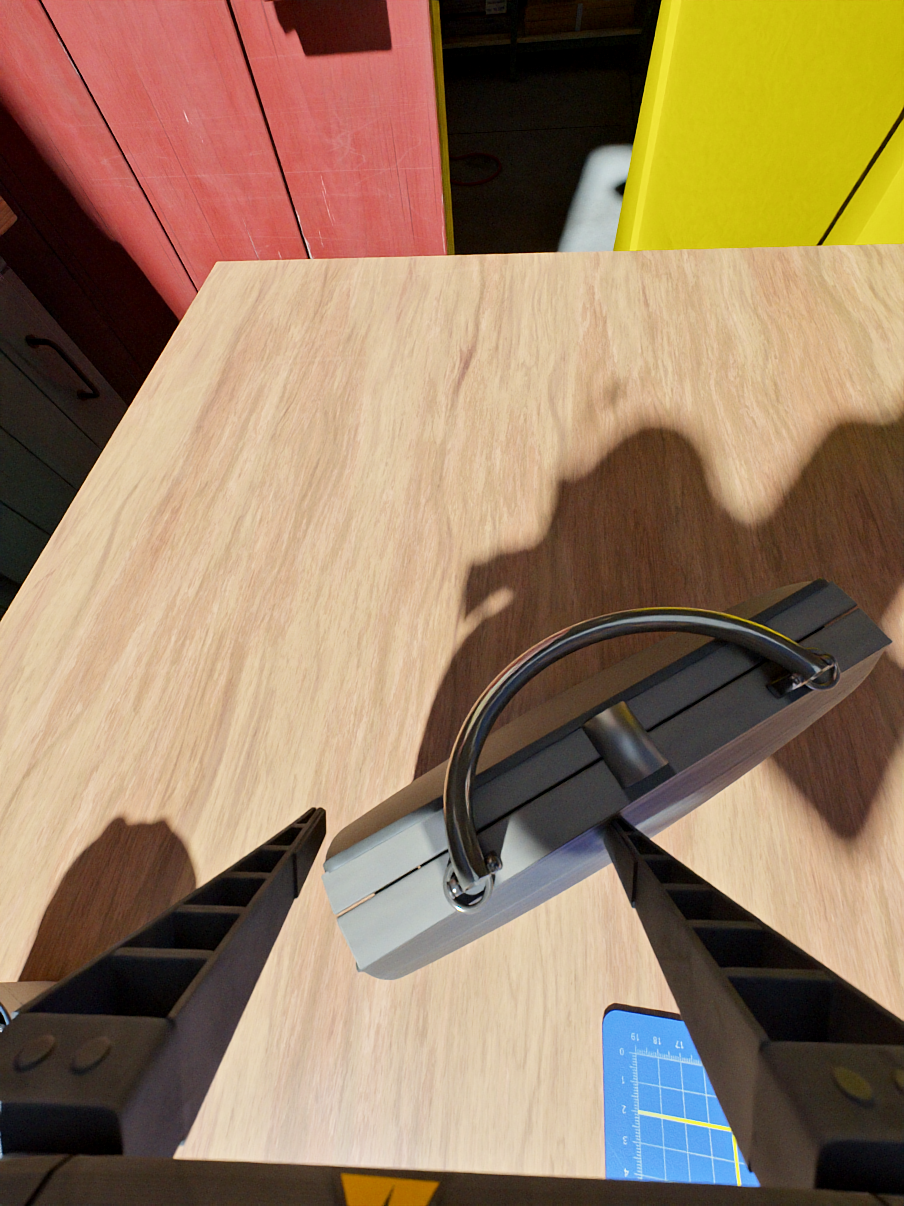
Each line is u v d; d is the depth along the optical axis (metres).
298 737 0.293
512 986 0.229
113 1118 0.062
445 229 0.737
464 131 2.681
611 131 2.529
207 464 0.409
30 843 0.278
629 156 2.386
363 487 0.382
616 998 0.223
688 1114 0.202
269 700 0.306
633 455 0.374
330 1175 0.053
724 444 0.372
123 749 0.299
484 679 0.300
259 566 0.355
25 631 0.346
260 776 0.284
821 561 0.318
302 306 0.507
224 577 0.353
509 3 2.747
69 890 0.264
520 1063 0.216
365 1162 0.205
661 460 0.369
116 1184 0.052
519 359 0.438
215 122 0.655
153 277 0.867
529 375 0.427
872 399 0.380
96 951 0.250
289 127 0.649
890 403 0.377
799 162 0.836
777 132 0.857
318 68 0.594
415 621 0.323
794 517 0.336
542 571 0.333
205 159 0.695
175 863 0.266
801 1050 0.069
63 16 0.582
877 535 0.324
